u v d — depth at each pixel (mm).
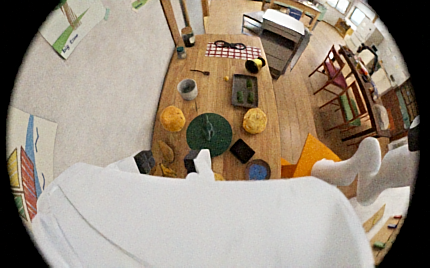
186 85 636
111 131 334
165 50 637
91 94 230
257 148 582
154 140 614
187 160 87
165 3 425
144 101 524
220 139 484
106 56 243
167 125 537
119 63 312
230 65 692
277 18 797
